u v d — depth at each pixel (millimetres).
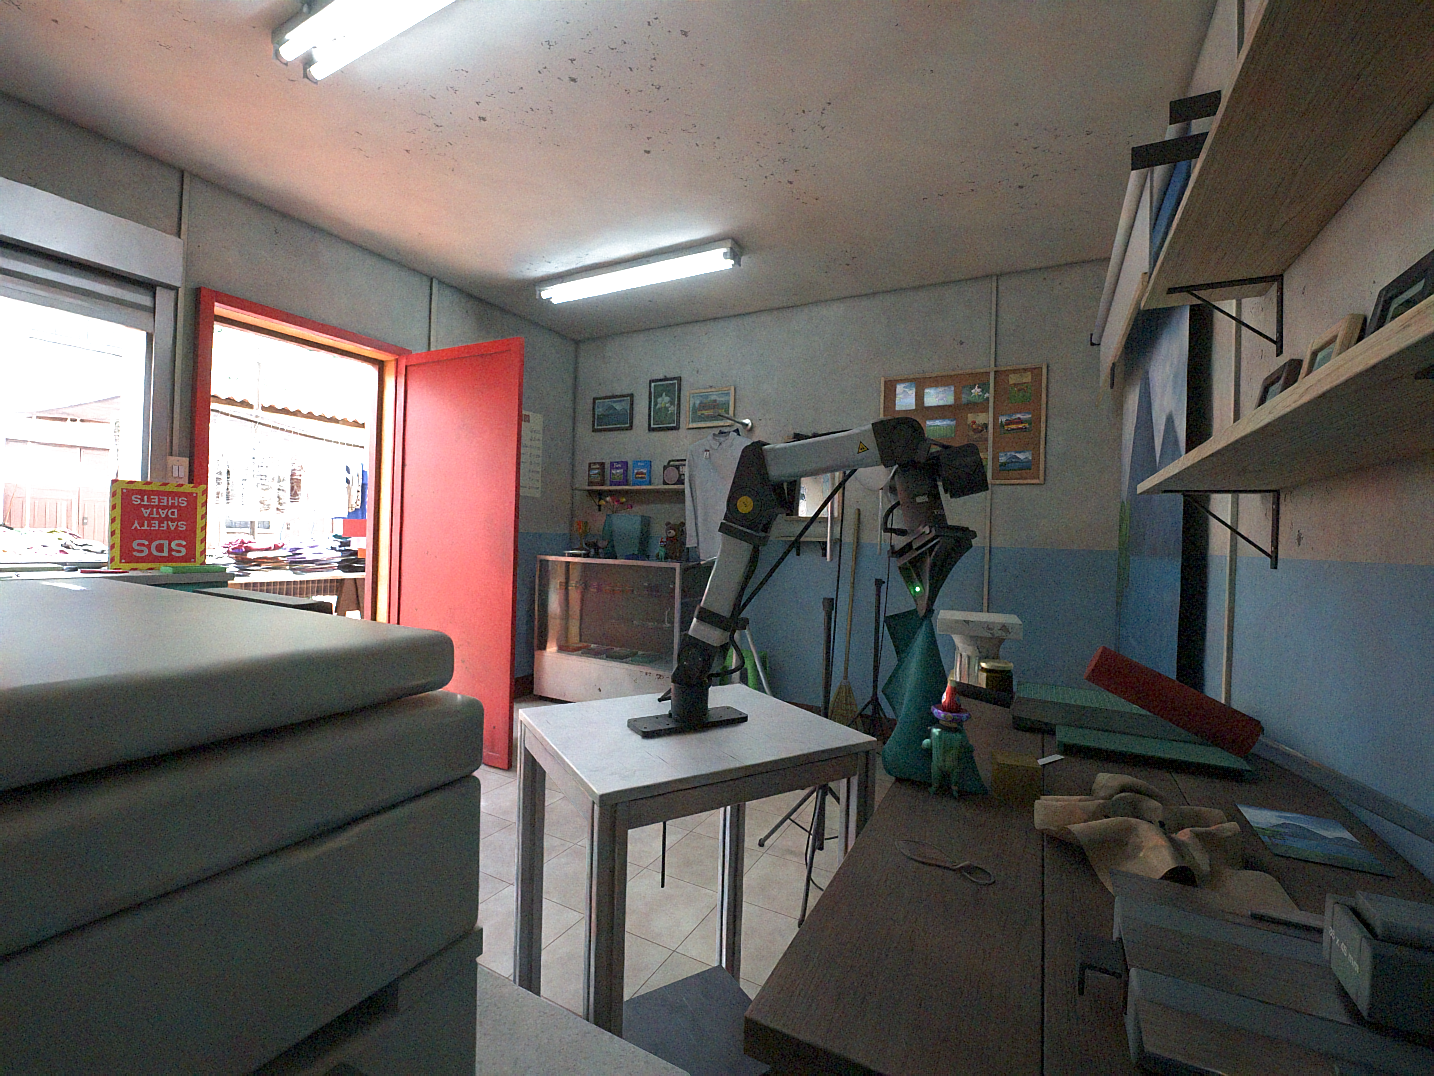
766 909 1815
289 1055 246
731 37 1684
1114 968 417
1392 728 688
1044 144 2092
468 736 303
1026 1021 415
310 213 2704
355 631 296
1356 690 771
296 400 11363
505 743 2809
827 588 3547
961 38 1658
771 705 1153
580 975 1515
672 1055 994
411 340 3295
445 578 3011
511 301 3715
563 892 1869
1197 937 430
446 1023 294
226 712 219
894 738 847
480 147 2211
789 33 1664
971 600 3180
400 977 275
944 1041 397
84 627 279
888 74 1802
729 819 1266
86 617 308
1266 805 781
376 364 3250
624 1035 1032
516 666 4032
